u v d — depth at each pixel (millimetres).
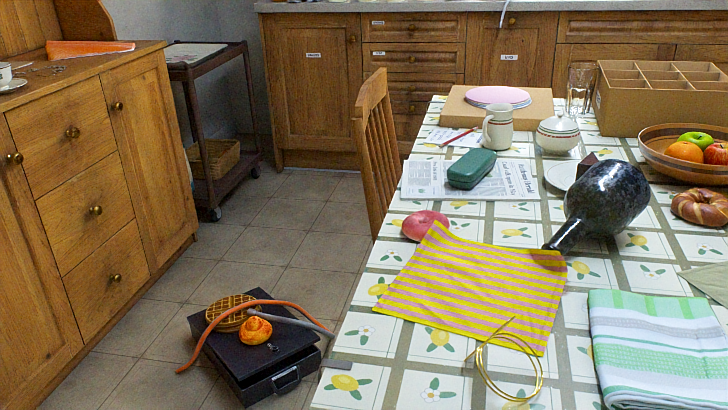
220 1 3405
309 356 1739
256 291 2023
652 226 1023
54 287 1676
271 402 1671
